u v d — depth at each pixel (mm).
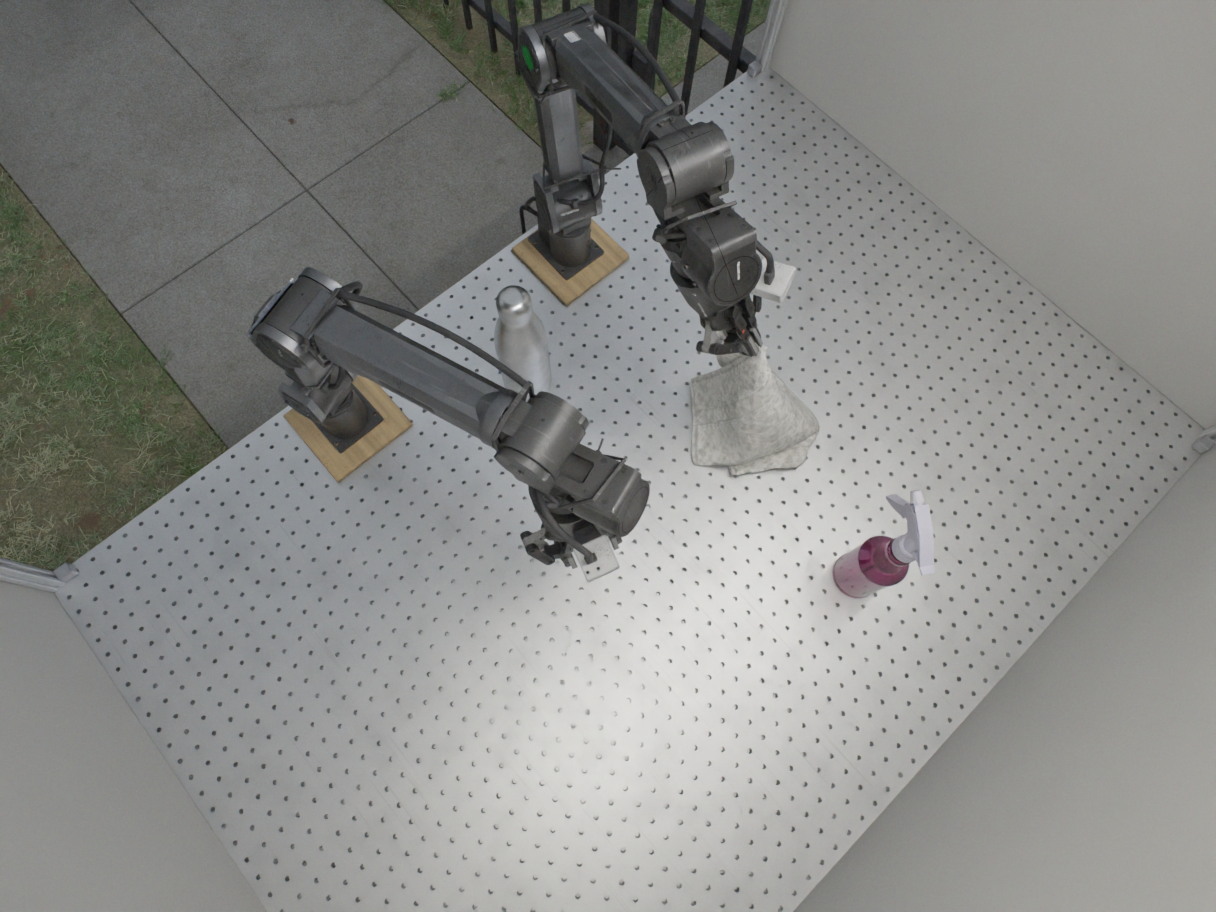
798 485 1142
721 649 1062
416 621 1065
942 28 1092
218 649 1046
